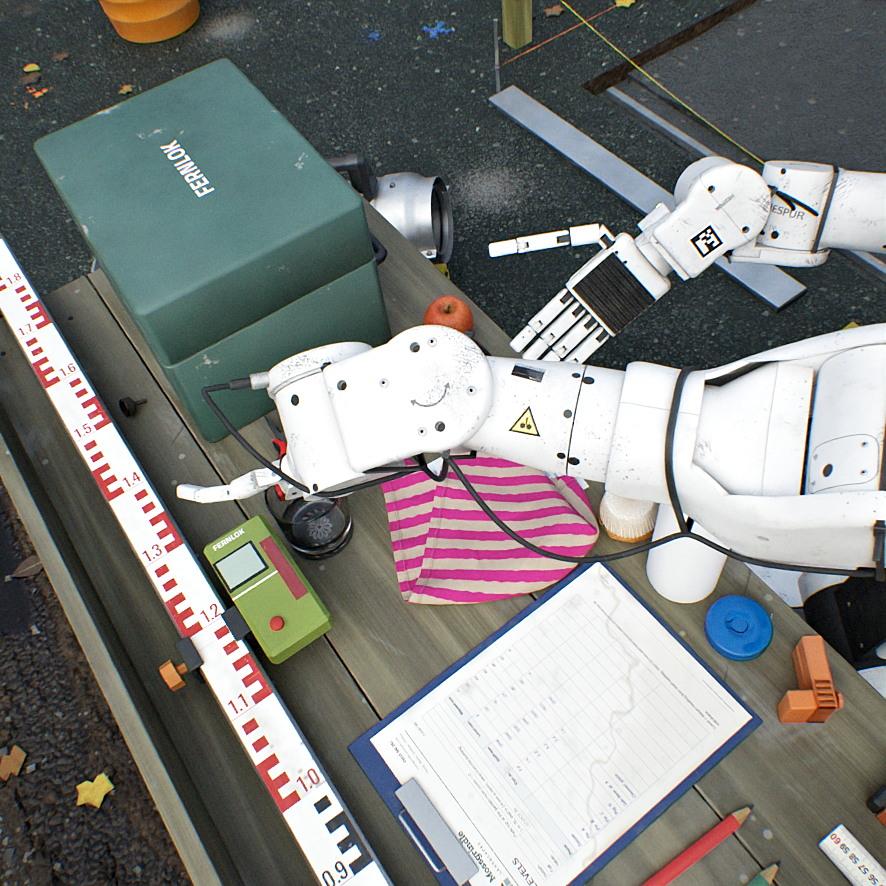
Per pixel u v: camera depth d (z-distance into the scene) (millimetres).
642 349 2113
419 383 562
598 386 564
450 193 2498
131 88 2957
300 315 1000
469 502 980
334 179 961
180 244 927
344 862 750
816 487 501
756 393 548
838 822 770
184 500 1029
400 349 567
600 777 805
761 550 555
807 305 2138
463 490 988
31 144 2835
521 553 917
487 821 794
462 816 799
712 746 811
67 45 3153
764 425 538
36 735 1725
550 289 2253
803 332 2093
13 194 2698
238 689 842
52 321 1136
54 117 2908
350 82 2851
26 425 1118
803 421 535
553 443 566
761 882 743
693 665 855
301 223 926
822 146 2498
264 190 963
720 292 2189
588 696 848
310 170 974
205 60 3008
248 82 1082
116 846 1593
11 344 1202
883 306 2113
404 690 875
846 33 2814
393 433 564
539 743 828
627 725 829
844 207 856
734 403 548
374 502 1001
